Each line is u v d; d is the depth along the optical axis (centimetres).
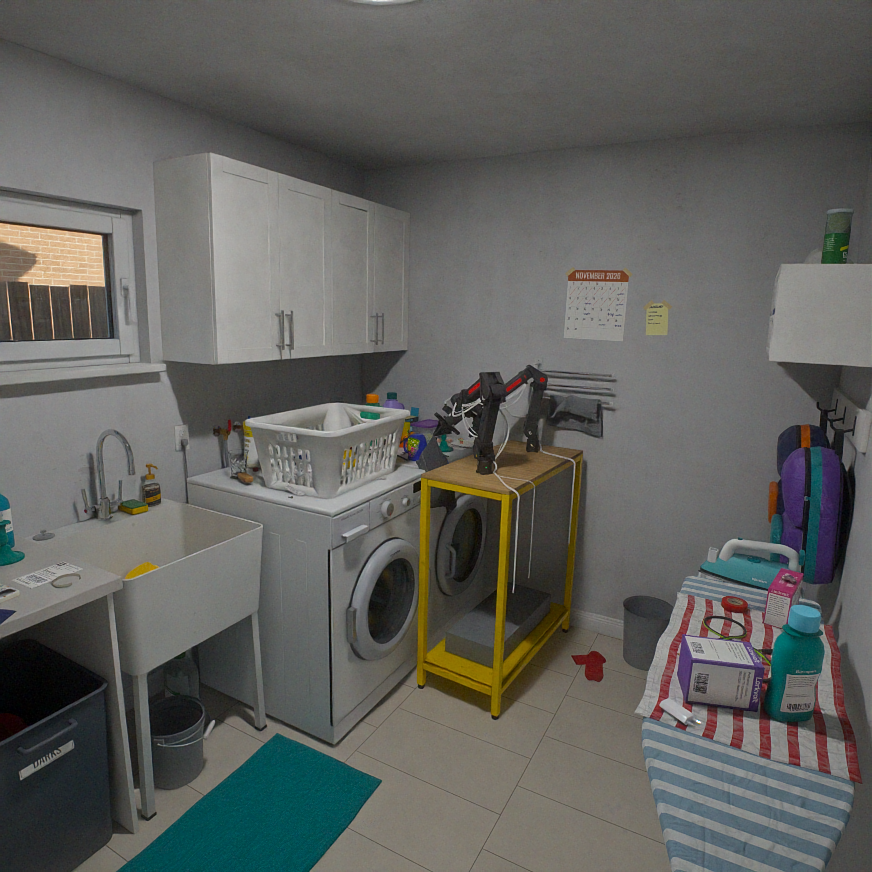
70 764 165.4
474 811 198.9
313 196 262.3
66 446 210.2
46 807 160.4
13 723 177.4
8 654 189.8
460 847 184.7
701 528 284.2
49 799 160.9
